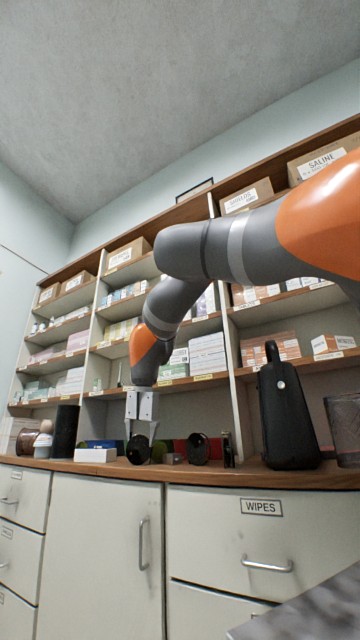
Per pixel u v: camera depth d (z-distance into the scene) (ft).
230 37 4.338
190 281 1.977
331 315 3.001
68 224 8.215
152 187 6.663
